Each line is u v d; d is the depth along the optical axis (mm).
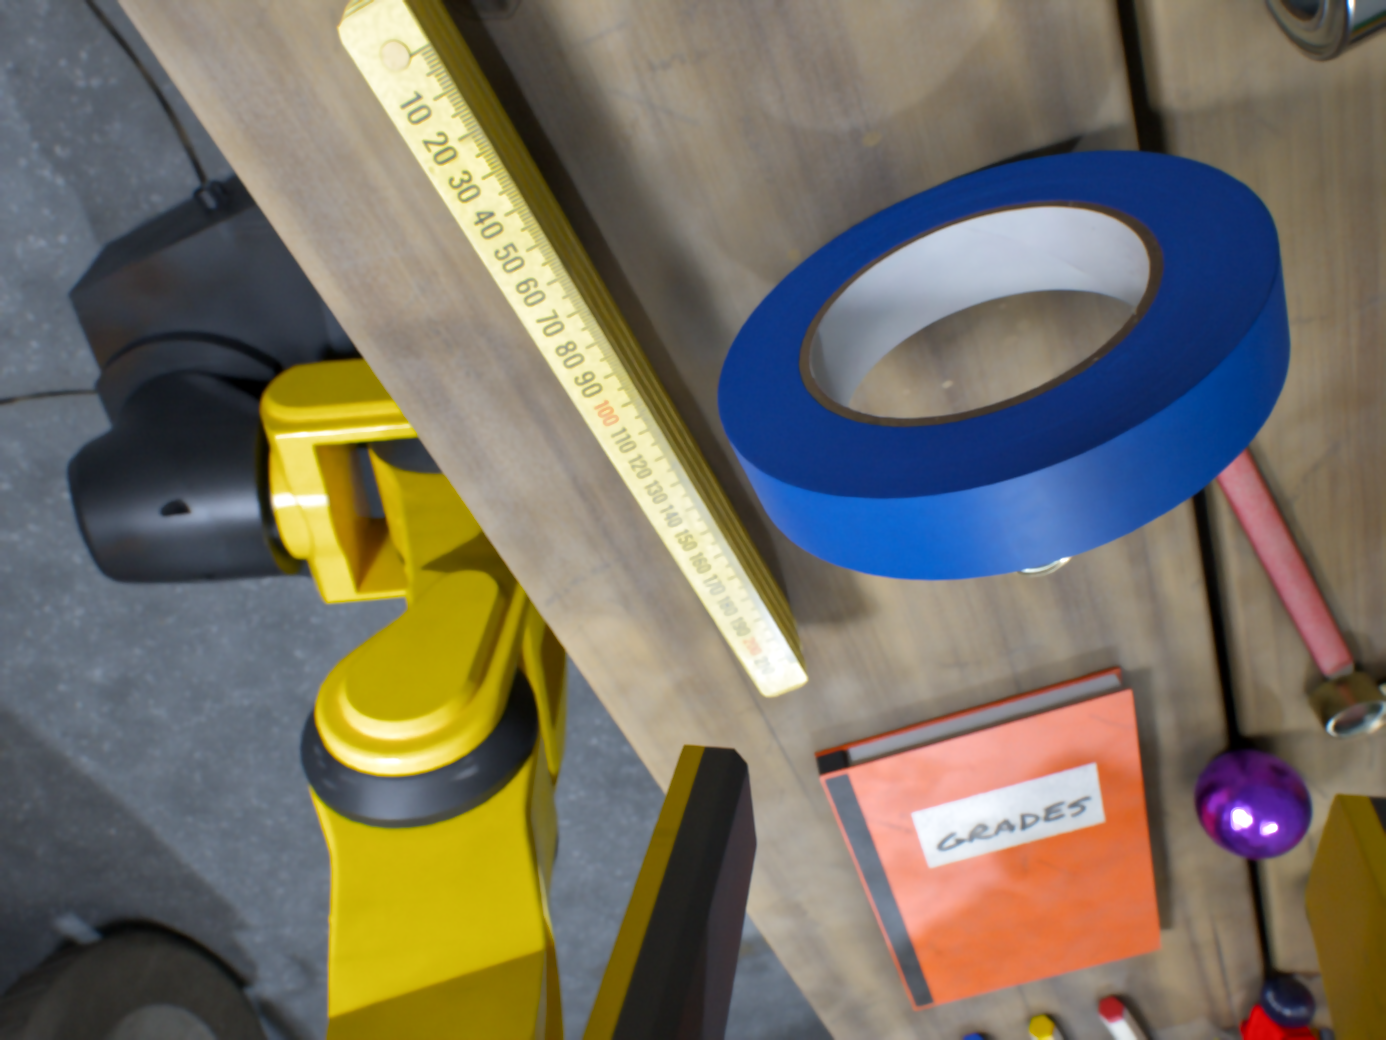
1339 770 478
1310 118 299
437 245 301
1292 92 294
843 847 484
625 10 269
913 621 403
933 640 410
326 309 1006
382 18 234
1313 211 315
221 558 937
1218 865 515
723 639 401
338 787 640
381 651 676
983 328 331
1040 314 329
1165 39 283
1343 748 468
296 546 958
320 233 297
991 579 393
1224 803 439
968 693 429
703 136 289
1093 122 295
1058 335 334
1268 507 372
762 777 450
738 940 149
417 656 672
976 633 409
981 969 531
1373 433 366
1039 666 423
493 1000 539
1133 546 389
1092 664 425
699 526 324
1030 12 276
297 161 285
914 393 343
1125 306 330
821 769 436
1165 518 382
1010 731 425
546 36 271
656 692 415
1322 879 139
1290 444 366
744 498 363
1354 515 388
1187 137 299
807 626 400
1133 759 442
